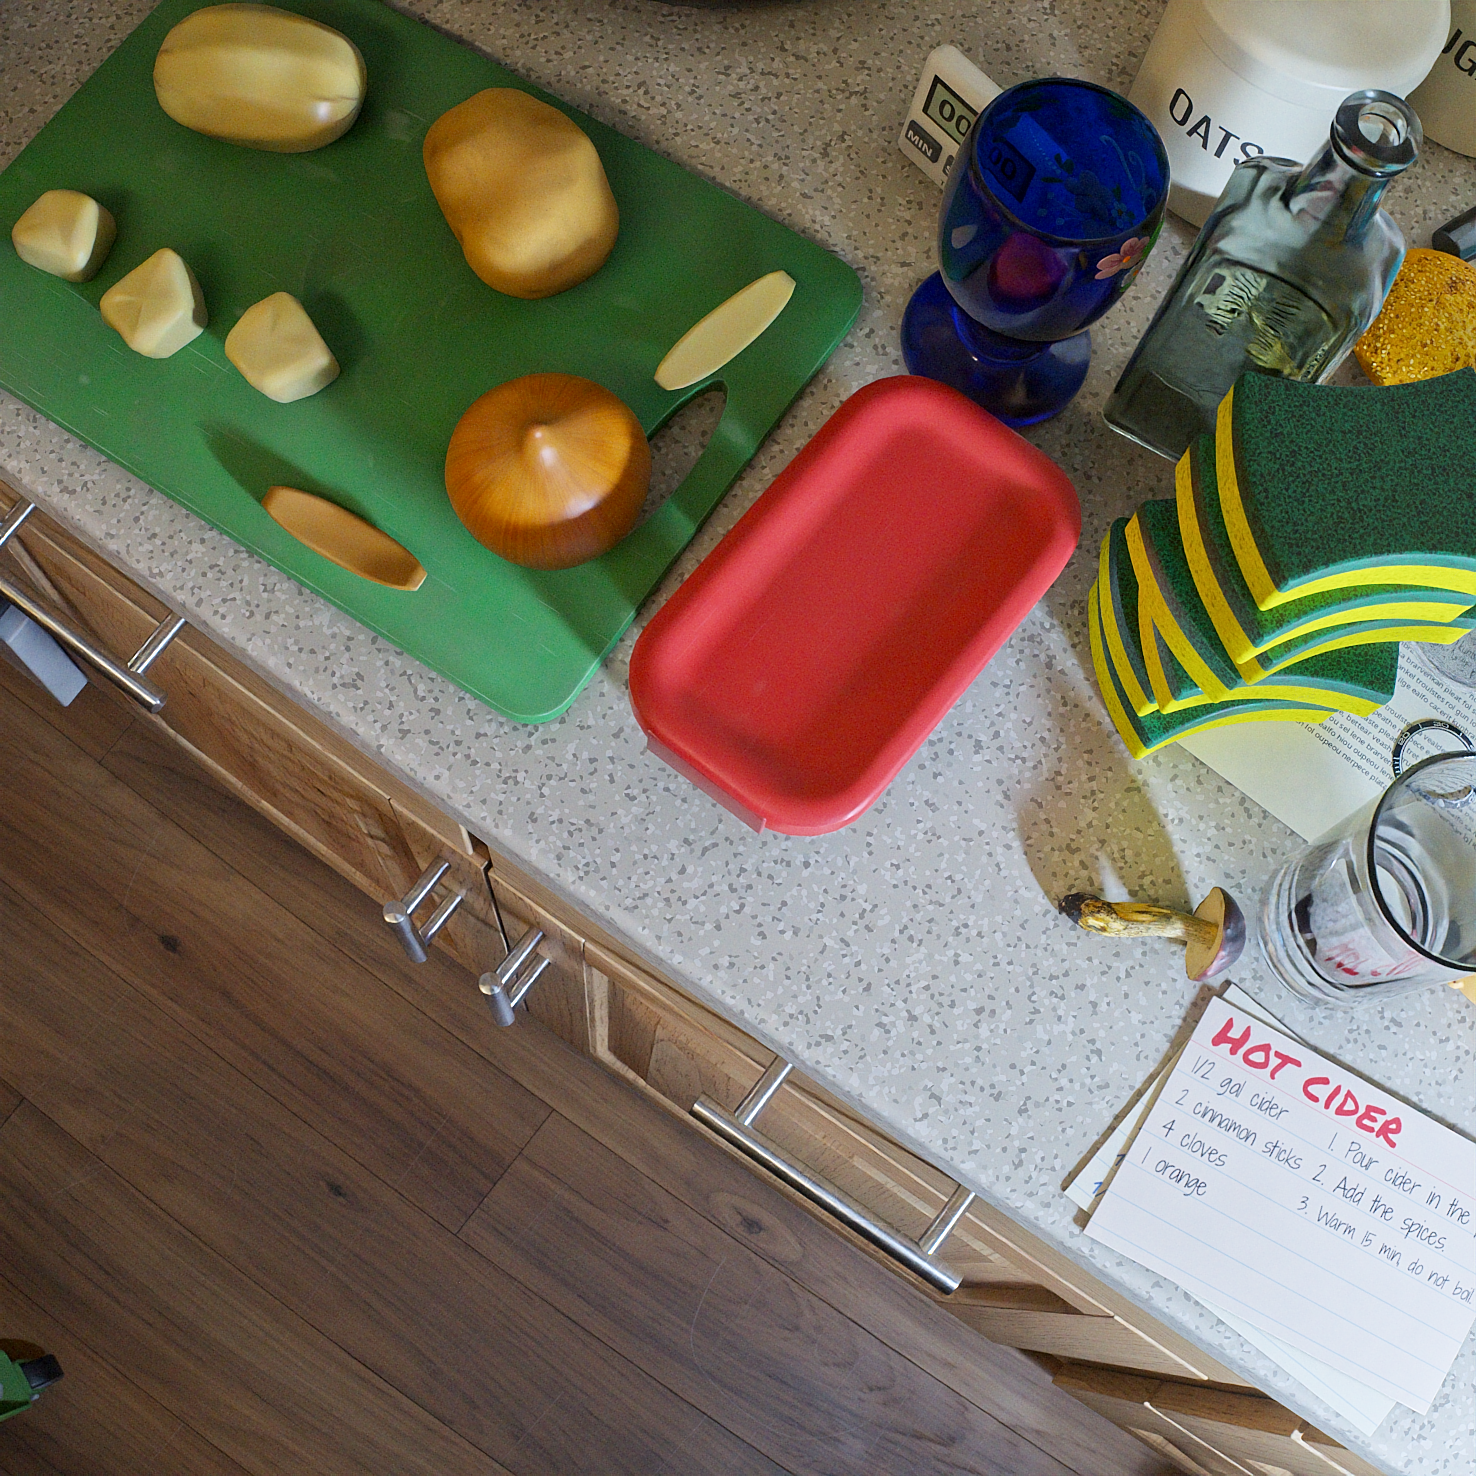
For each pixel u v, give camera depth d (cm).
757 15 84.2
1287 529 58.9
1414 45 70.8
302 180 79.6
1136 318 81.7
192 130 79.9
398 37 81.6
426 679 75.8
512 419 70.9
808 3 84.6
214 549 76.5
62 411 76.4
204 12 76.7
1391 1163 73.4
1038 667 77.5
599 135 80.9
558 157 75.1
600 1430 155.9
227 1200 158.4
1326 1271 72.2
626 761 75.5
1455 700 78.4
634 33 83.6
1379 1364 71.4
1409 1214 72.9
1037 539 71.7
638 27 83.7
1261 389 60.0
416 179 79.9
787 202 81.9
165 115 80.0
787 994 73.8
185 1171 158.7
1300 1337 71.5
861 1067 73.3
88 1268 156.1
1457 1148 73.7
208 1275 156.7
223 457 76.3
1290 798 76.8
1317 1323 71.7
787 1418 157.1
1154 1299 72.0
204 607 76.0
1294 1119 73.6
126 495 76.9
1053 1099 73.4
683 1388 157.2
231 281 78.2
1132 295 81.9
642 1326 158.2
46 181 78.9
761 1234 160.7
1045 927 75.0
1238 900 75.8
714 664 70.0
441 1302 157.6
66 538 94.1
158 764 167.0
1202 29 72.2
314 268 78.6
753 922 74.3
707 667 70.0
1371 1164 73.3
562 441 70.4
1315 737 77.5
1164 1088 73.5
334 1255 157.9
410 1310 157.3
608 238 76.5
